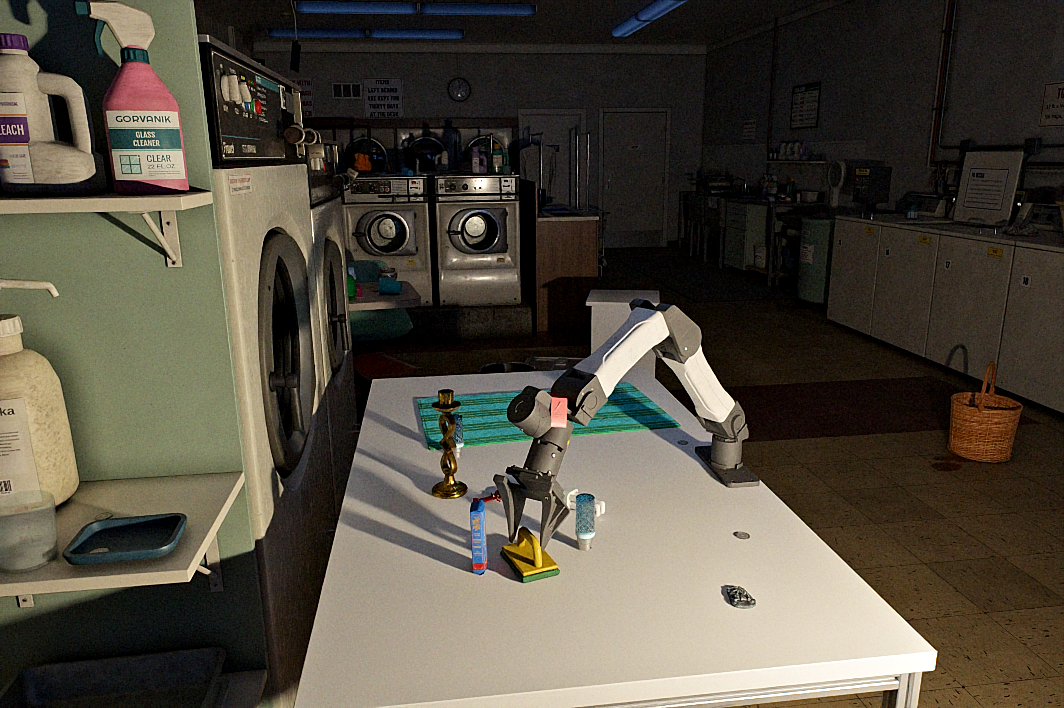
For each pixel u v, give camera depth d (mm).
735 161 10422
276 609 1486
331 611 1114
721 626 1068
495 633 1058
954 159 6127
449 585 1178
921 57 6472
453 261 6058
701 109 11471
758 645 1026
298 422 1542
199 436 1299
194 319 1250
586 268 6237
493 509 1429
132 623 1367
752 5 8236
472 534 1189
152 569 1011
